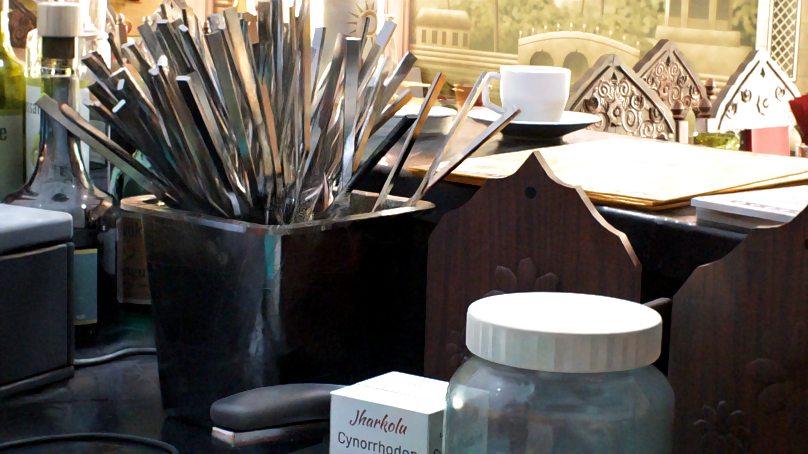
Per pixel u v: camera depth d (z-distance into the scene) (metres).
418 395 1.000
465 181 1.242
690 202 1.173
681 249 1.104
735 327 0.949
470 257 1.113
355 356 1.183
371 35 1.636
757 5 5.739
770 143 3.975
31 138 1.501
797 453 0.942
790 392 0.937
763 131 3.959
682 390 0.968
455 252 1.119
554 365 0.851
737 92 3.902
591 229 1.062
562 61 6.449
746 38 5.785
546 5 6.490
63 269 1.258
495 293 1.104
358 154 1.232
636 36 6.158
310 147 1.219
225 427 1.029
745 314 0.945
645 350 0.868
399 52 7.165
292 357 1.134
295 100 1.180
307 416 1.057
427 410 0.971
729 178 1.257
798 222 0.925
